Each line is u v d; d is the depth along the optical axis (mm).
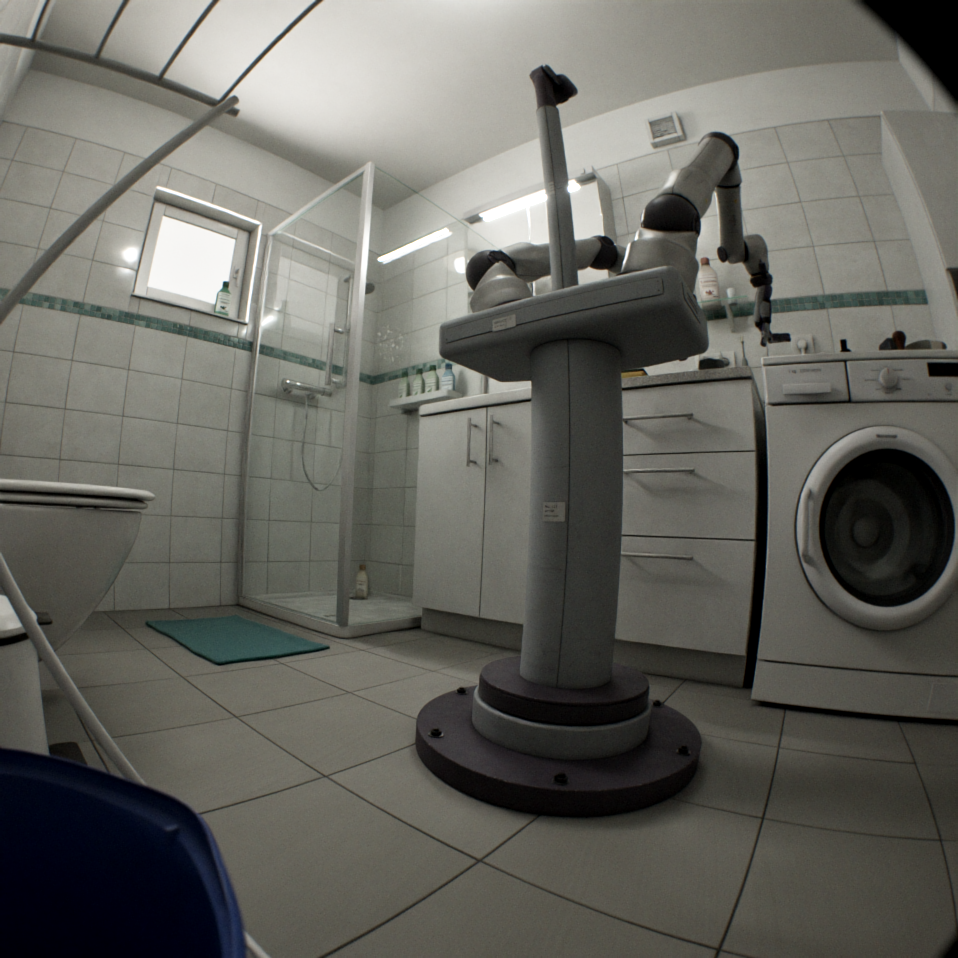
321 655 1489
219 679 1172
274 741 847
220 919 142
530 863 507
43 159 1430
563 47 1423
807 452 913
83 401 1737
